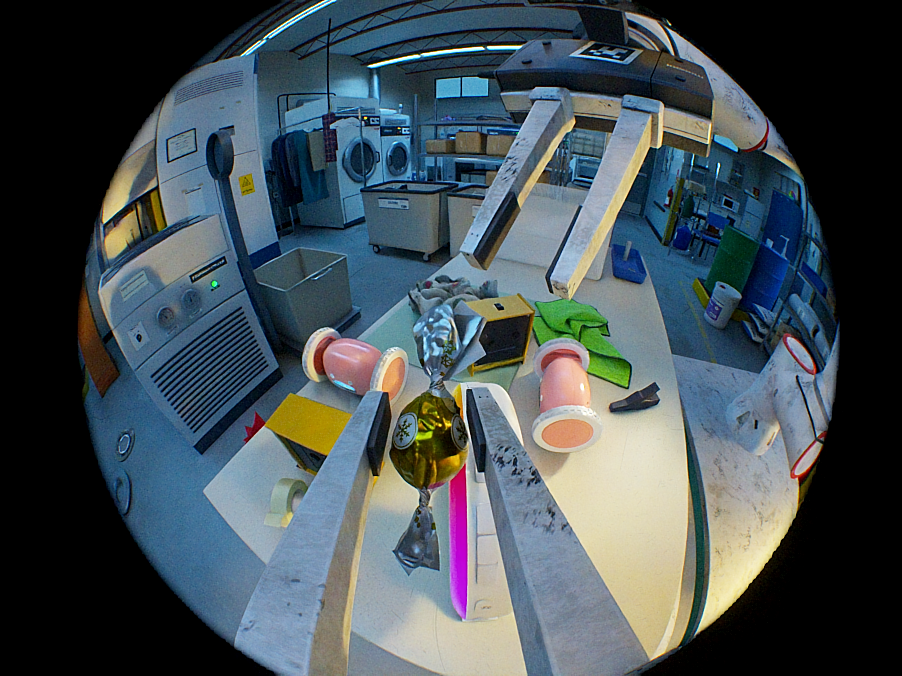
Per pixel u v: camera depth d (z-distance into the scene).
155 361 0.799
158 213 1.056
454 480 0.127
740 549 0.216
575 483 0.304
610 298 0.654
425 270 2.715
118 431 0.989
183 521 0.772
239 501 0.258
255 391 1.395
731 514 0.274
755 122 0.095
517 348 0.441
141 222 1.489
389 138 3.931
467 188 2.616
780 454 0.325
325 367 0.378
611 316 0.590
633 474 0.305
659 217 4.293
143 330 0.720
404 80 5.189
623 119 0.090
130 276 0.609
